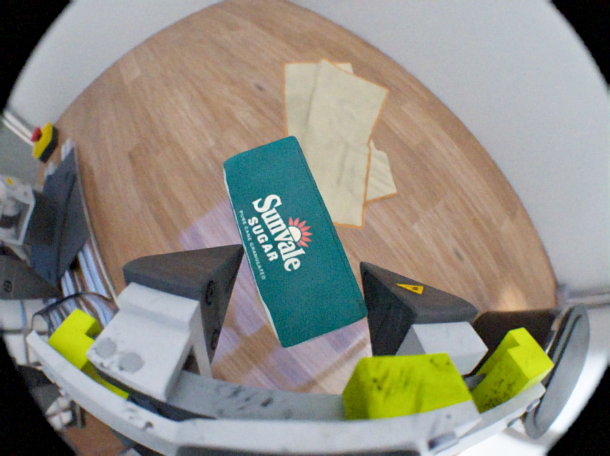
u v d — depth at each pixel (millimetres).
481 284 276
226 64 337
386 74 350
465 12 176
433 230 289
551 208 252
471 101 293
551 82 139
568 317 107
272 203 101
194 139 299
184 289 53
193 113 309
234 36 360
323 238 99
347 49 361
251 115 312
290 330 90
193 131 302
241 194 101
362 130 311
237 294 257
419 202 297
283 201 101
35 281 63
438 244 285
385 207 292
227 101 316
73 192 232
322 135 288
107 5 182
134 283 53
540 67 140
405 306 65
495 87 235
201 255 80
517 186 307
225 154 295
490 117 281
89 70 298
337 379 241
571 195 199
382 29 322
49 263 194
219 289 73
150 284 53
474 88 271
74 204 228
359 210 287
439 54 277
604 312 130
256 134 304
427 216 293
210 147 297
